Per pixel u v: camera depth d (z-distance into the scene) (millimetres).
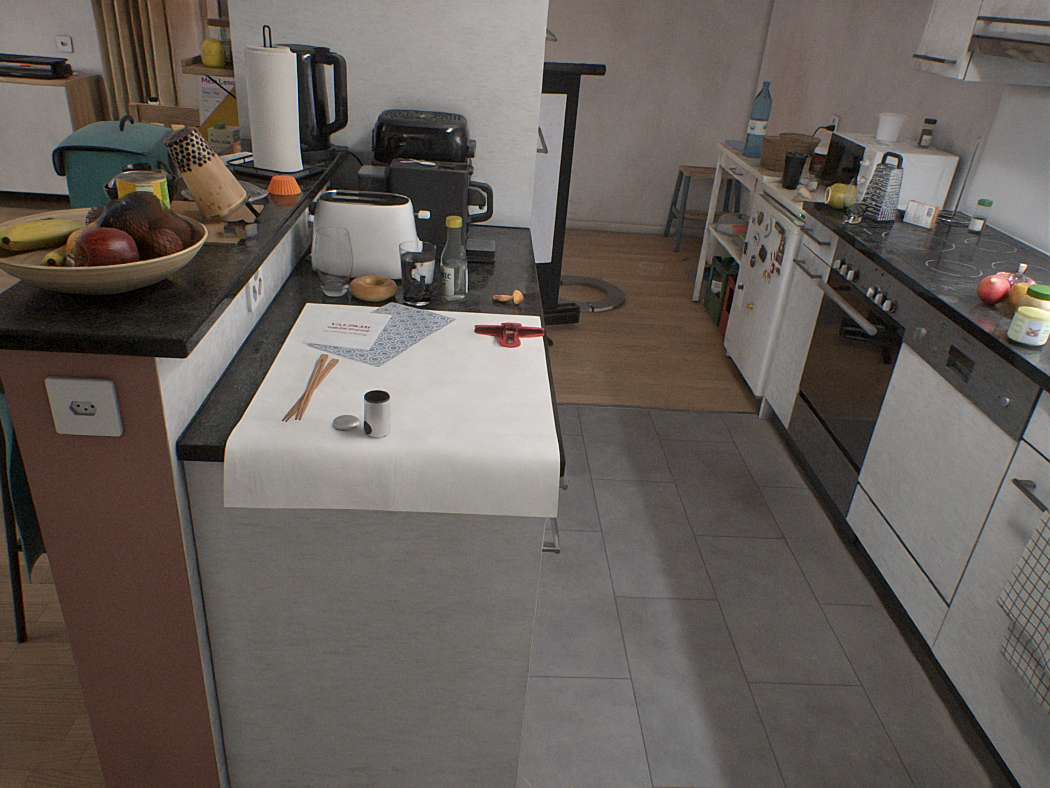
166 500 1188
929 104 3191
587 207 5572
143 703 1383
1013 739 1711
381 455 1183
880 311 2358
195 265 1264
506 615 1363
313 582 1314
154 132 1986
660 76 5186
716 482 2837
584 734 1843
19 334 1009
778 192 3238
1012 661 1684
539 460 1200
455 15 2049
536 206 3648
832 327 2694
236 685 1418
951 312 1970
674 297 4526
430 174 1892
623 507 2658
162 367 1104
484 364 1480
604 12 4999
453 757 1527
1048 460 1654
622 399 3356
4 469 1778
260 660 1392
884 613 2290
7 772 1659
